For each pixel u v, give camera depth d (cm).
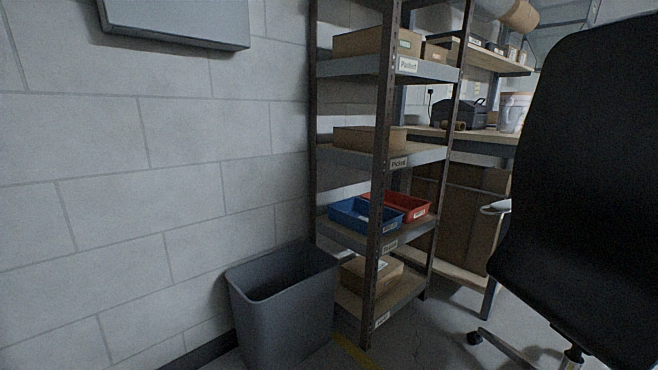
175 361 100.5
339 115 126.0
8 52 57.8
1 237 63.7
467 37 109.4
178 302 96.3
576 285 70.3
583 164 64.1
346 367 110.4
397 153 101.5
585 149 63.3
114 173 75.0
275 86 100.9
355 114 132.9
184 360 102.9
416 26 147.8
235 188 100.2
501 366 112.5
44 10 59.7
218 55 85.3
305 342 109.9
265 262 114.5
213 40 74.1
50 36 61.2
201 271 99.3
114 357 86.7
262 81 97.0
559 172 69.9
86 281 76.8
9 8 56.5
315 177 118.7
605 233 63.2
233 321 114.4
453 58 165.7
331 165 130.5
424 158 110.7
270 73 98.3
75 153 68.7
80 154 69.4
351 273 130.8
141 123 76.3
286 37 99.0
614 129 57.8
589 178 63.4
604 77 59.4
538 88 73.8
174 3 66.4
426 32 155.2
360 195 139.4
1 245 64.0
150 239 85.2
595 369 112.2
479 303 148.5
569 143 66.6
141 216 82.0
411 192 166.0
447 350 119.3
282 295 93.5
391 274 132.9
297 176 118.3
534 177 77.1
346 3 113.1
